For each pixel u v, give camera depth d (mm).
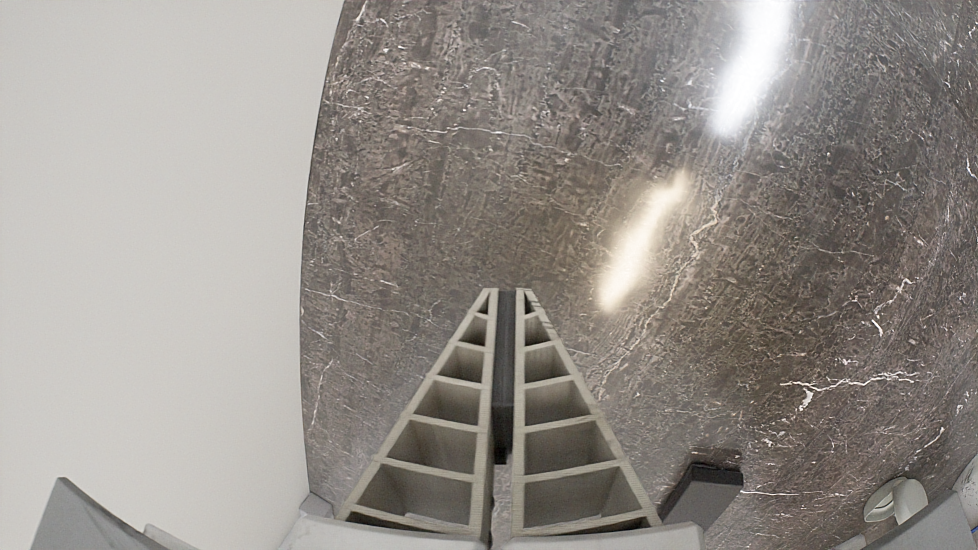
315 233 272
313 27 178
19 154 53
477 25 177
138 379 155
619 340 237
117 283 127
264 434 327
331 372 341
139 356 153
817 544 276
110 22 67
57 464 90
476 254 240
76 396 108
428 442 71
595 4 156
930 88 97
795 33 127
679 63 158
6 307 61
